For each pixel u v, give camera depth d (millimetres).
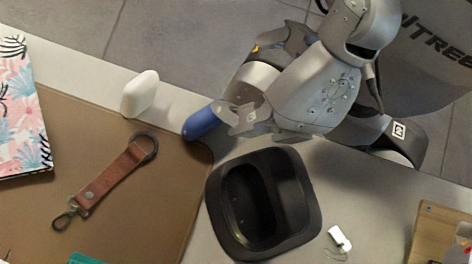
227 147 901
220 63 1896
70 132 904
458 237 829
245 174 852
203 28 1937
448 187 872
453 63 762
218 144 902
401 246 842
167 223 856
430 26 752
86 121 910
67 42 1919
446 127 1814
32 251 842
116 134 903
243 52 1909
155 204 866
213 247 848
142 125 908
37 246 845
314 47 684
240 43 1919
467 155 1780
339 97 688
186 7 1963
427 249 827
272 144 902
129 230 853
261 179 826
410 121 1102
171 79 1877
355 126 1037
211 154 892
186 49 1912
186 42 1920
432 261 813
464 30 731
